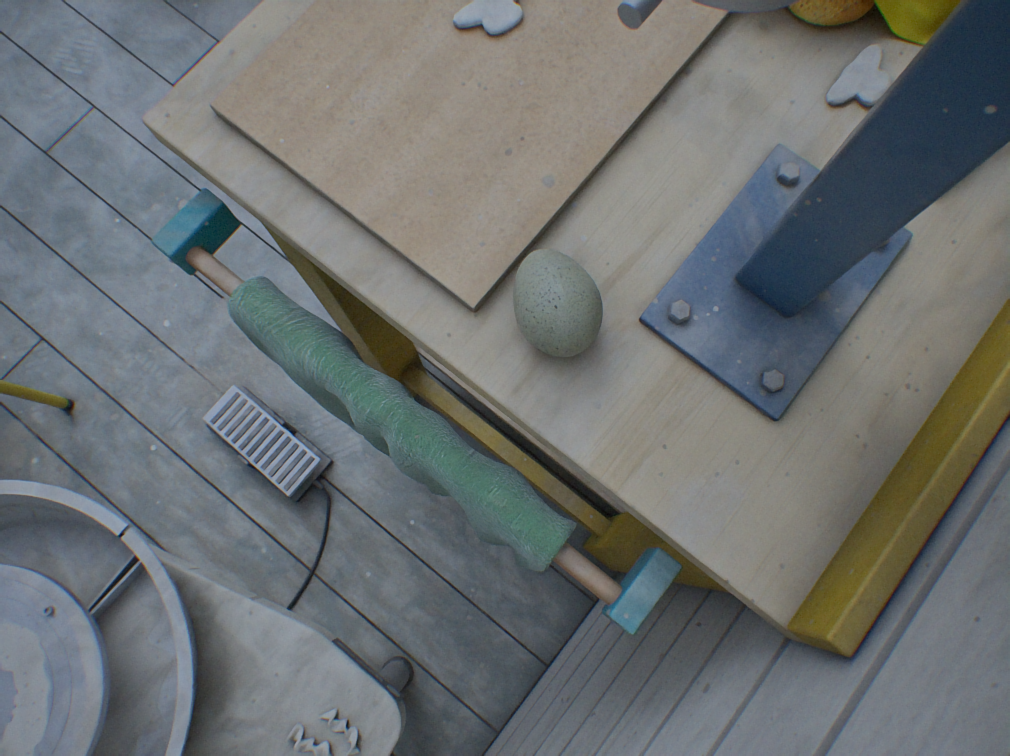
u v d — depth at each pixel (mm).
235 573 1312
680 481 480
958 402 463
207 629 911
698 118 542
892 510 439
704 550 470
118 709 884
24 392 1249
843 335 505
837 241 396
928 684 332
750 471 482
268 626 912
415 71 535
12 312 1425
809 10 545
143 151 1503
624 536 918
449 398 1205
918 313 509
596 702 827
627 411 491
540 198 513
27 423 1371
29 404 1379
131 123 1518
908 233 514
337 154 519
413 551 1325
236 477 1352
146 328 1422
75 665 787
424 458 550
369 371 569
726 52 556
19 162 1494
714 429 488
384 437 571
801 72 552
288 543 1325
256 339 647
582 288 451
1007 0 239
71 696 780
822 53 556
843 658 414
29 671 785
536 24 545
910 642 367
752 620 578
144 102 1529
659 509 476
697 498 478
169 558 942
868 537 443
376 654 1283
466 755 1247
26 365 1396
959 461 425
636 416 490
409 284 510
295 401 1386
